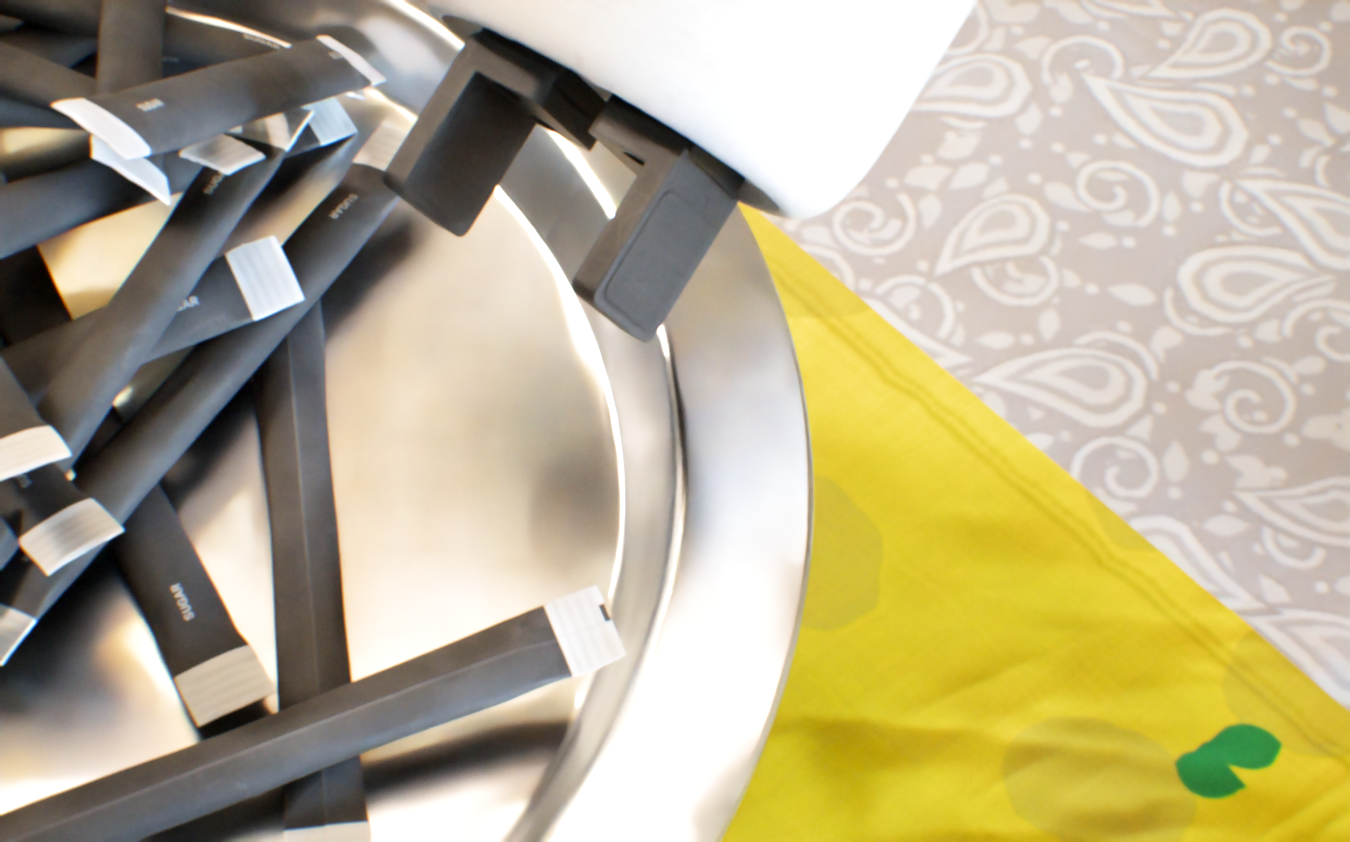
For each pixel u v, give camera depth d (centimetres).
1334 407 57.3
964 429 56.5
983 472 55.9
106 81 40.8
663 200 38.9
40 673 41.6
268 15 48.6
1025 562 54.8
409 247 46.3
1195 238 59.6
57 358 43.1
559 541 43.3
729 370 43.6
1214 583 54.8
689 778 39.7
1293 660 53.9
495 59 40.4
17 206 43.1
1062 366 57.6
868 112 38.6
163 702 41.5
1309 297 58.8
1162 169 60.6
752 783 51.9
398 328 45.4
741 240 45.2
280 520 42.6
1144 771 52.4
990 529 55.2
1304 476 56.3
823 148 38.4
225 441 44.1
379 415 44.5
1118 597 54.4
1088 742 52.6
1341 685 53.7
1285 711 53.2
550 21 38.5
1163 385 57.4
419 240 46.4
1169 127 61.3
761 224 59.2
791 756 52.2
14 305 44.5
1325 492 56.1
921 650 53.6
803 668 53.1
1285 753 52.7
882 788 51.8
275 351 44.3
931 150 60.6
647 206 38.8
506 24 39.1
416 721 40.0
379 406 44.6
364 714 40.0
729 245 45.1
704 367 43.6
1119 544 55.1
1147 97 61.7
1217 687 53.4
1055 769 52.3
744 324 44.2
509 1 38.9
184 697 41.0
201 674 41.2
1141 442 56.6
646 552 42.4
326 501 42.8
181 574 41.9
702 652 40.8
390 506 43.5
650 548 42.4
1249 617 54.4
